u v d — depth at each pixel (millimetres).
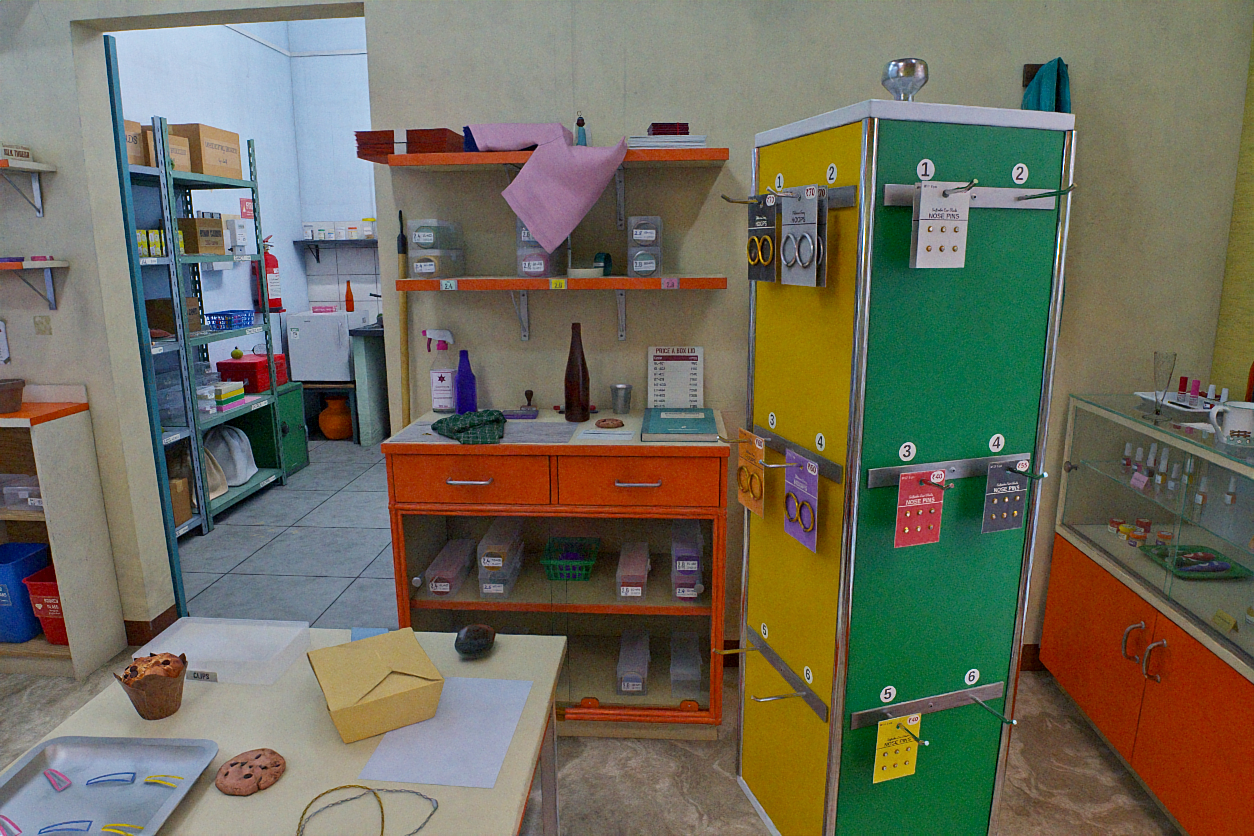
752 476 970
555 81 2254
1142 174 2201
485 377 2456
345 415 5755
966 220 742
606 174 2004
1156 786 1834
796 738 960
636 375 2424
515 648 1237
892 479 815
